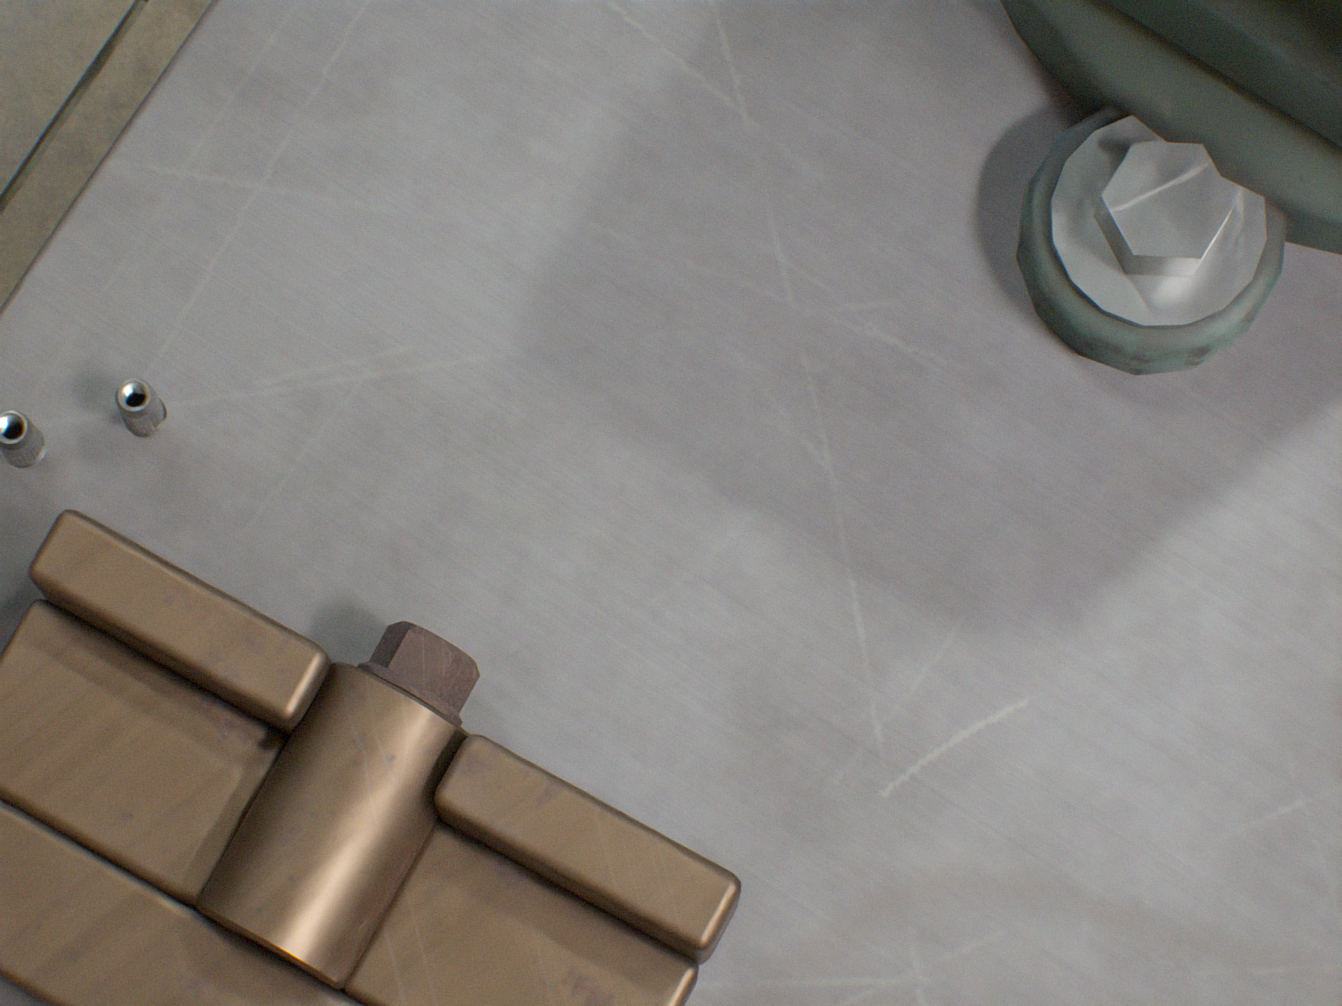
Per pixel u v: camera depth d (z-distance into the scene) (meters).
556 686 0.568
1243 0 0.543
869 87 0.588
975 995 0.559
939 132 0.586
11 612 0.570
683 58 0.589
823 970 0.560
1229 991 0.559
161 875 0.550
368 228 0.583
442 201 0.584
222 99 0.587
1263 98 0.561
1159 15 0.556
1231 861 0.563
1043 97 0.588
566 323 0.580
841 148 0.586
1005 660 0.570
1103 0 0.570
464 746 0.543
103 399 0.577
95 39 1.532
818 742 0.567
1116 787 0.566
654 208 0.584
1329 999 0.559
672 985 0.547
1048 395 0.578
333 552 0.572
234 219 0.583
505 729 0.567
